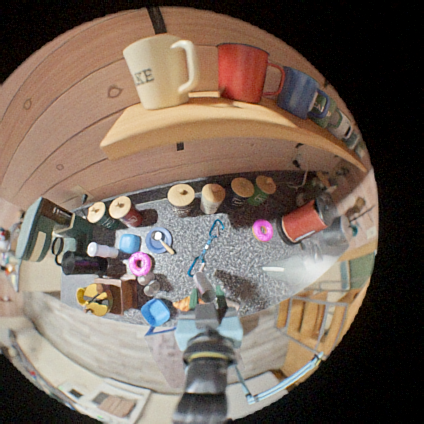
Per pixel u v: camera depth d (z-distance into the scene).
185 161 0.369
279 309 0.679
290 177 0.403
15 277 0.605
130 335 0.939
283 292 0.262
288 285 0.266
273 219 0.395
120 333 0.960
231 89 0.086
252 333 0.685
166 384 0.515
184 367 0.267
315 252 0.256
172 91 0.087
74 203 0.513
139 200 0.544
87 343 0.887
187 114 0.086
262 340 0.592
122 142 0.096
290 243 0.314
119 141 0.094
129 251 0.442
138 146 0.103
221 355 0.060
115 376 0.592
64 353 0.725
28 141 0.149
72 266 0.347
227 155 0.344
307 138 0.064
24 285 0.663
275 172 0.385
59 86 0.078
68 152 0.251
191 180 0.452
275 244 0.352
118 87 0.136
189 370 0.053
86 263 0.343
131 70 0.065
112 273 0.450
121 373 0.633
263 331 0.649
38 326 0.974
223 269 0.372
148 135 0.093
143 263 0.417
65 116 0.153
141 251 0.469
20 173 0.223
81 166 0.316
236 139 0.279
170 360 0.323
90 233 0.542
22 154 0.169
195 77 0.060
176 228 0.481
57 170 0.296
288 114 0.077
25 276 0.729
